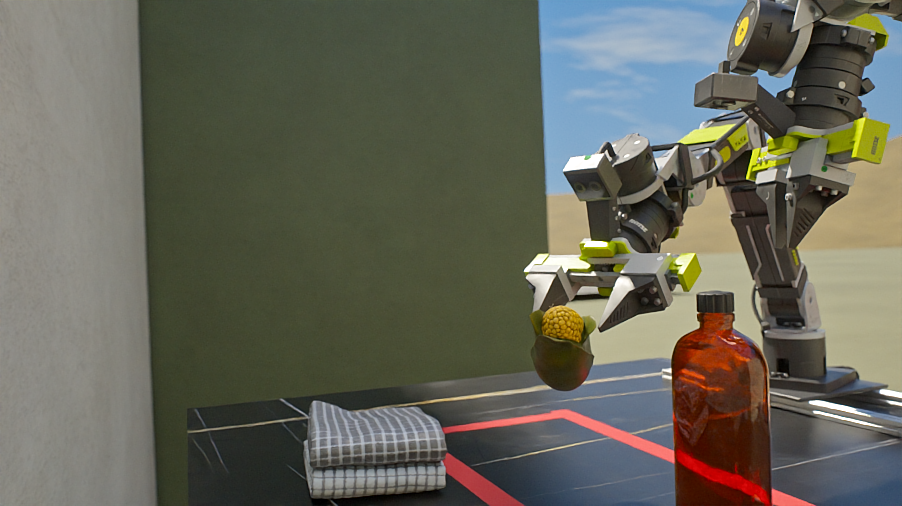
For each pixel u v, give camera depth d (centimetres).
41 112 114.5
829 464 76.9
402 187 343.1
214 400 312.6
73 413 131.5
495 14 360.9
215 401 312.7
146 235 304.2
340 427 75.8
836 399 107.8
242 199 317.9
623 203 71.9
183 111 309.9
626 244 67.8
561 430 96.7
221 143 315.1
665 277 63.5
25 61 104.8
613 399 115.0
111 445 178.3
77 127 147.5
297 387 324.9
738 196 98.5
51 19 124.3
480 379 137.9
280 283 323.0
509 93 362.9
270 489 76.4
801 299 104.9
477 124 356.7
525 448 88.6
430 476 72.7
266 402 123.4
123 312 215.7
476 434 96.4
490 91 359.4
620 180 70.2
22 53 103.2
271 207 322.1
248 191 318.8
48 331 113.9
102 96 186.5
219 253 314.2
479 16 357.9
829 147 57.3
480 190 356.8
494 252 358.9
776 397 104.2
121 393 202.8
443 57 351.1
